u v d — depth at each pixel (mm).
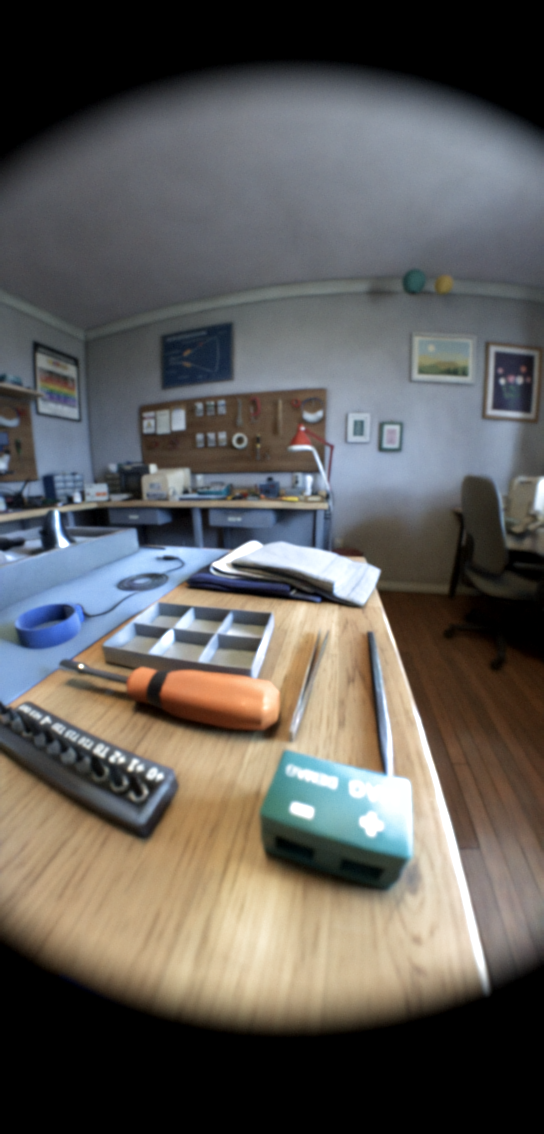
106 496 1931
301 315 1748
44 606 236
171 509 1937
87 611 269
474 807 593
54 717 123
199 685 144
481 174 717
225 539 2264
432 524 1986
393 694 169
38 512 1376
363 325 1695
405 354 1699
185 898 65
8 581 264
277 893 69
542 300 1378
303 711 157
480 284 1424
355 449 1950
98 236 1063
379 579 2182
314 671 183
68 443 2111
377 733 136
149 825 85
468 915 57
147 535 2492
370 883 70
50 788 95
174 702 139
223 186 886
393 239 1189
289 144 698
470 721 896
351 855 67
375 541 2106
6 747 103
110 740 127
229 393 2002
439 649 1371
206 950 51
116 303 1698
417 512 1984
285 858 81
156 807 90
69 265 1221
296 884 72
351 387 1834
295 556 388
